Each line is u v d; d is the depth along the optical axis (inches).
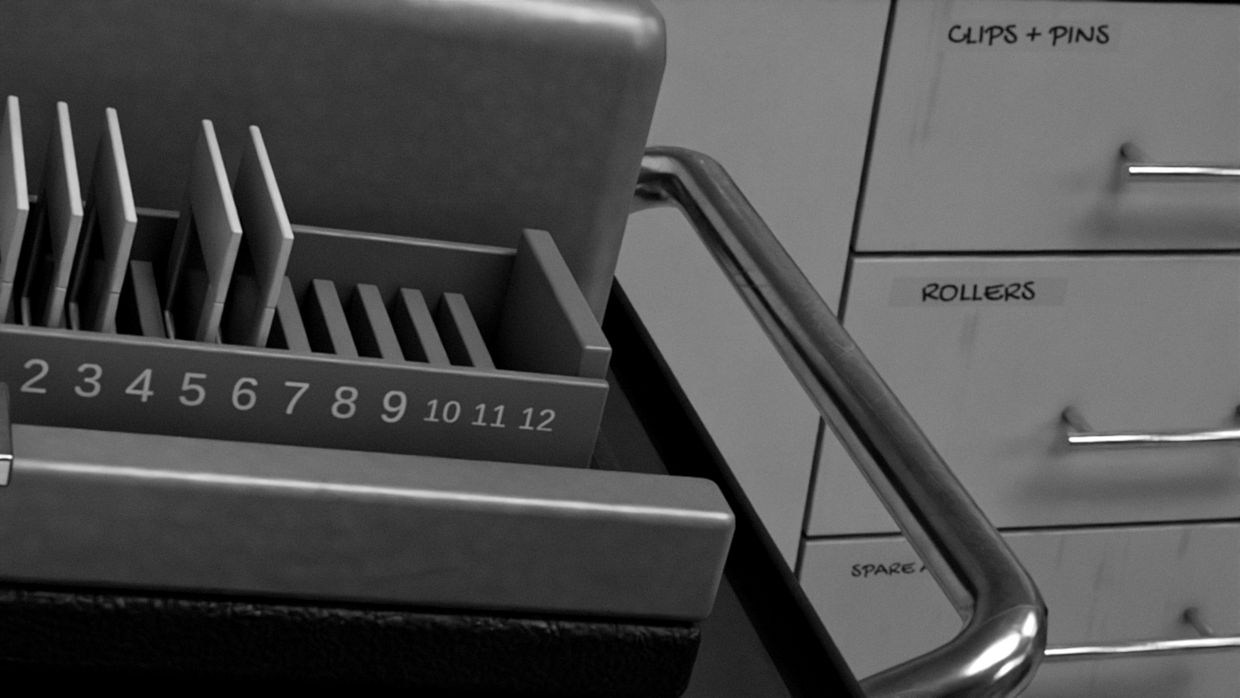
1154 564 64.32
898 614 62.77
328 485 16.23
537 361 18.28
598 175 19.44
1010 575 19.86
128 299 18.15
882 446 21.84
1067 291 59.54
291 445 16.87
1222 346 61.60
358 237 18.73
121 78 18.04
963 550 20.28
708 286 56.73
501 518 16.64
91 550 15.92
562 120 19.13
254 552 16.25
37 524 15.73
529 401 17.21
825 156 55.98
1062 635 64.60
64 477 15.64
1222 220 59.80
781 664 19.08
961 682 19.06
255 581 16.36
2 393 15.63
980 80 56.15
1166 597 64.97
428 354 18.02
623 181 19.60
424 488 16.48
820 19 54.33
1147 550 64.04
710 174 27.01
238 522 16.11
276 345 18.02
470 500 16.54
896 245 57.60
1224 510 64.12
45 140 18.11
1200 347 61.42
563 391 17.24
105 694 17.57
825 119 55.53
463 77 18.75
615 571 17.09
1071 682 65.45
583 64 18.96
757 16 53.88
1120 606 64.68
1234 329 61.45
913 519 20.99
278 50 18.26
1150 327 60.71
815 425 59.36
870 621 62.63
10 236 15.89
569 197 19.46
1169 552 64.27
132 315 17.85
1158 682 66.31
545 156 19.24
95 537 15.89
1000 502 61.98
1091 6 56.04
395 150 18.88
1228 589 65.43
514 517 16.66
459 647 17.04
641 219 55.45
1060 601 64.04
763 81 54.66
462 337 18.44
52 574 15.93
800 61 54.68
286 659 16.71
